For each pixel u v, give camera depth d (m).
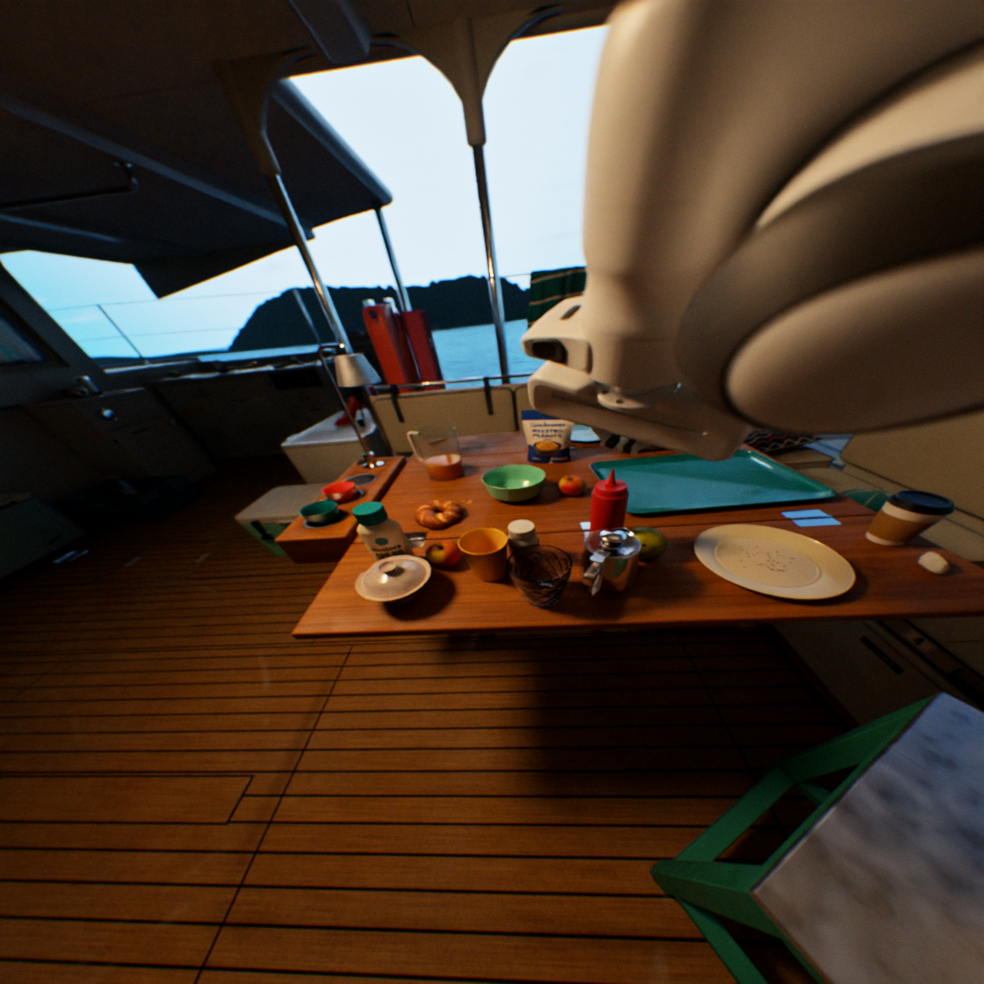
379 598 0.482
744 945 0.588
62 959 0.643
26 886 0.739
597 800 0.779
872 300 0.079
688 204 0.131
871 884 0.297
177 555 1.887
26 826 0.835
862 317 0.082
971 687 0.572
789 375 0.100
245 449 3.396
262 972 0.609
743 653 1.064
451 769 0.859
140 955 0.639
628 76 0.110
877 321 0.081
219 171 1.577
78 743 1.005
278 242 2.788
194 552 1.899
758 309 0.094
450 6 0.876
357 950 0.621
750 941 0.591
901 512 0.495
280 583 1.582
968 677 0.592
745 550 0.554
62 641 1.380
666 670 1.038
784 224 0.085
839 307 0.083
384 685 1.080
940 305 0.075
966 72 0.087
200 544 1.970
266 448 3.385
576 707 0.966
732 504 0.683
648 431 0.305
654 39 0.100
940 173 0.067
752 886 0.309
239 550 1.870
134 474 2.550
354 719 0.993
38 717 1.091
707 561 0.528
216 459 3.434
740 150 0.116
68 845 0.795
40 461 2.230
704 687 0.987
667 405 0.263
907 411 0.099
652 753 0.850
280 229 2.484
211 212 2.043
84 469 2.450
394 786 0.839
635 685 1.006
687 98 0.107
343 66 1.020
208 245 2.690
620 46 0.107
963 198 0.066
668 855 0.691
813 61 0.100
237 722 1.017
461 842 0.737
